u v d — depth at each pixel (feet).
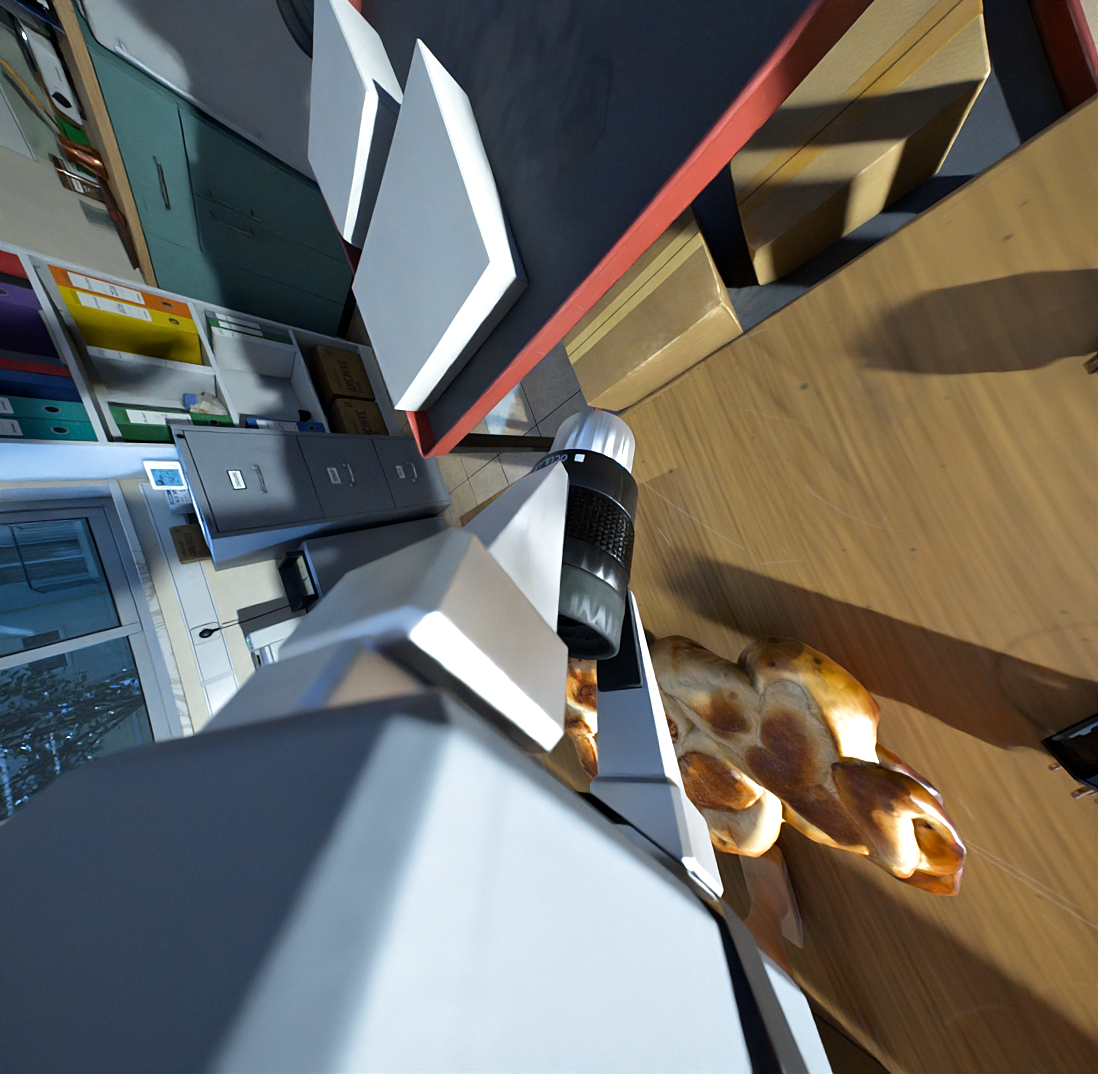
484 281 0.927
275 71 4.136
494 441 1.693
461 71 1.016
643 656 0.270
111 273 5.552
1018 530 0.479
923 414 0.507
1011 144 1.568
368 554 5.231
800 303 0.567
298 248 5.682
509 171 0.967
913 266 0.492
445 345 1.125
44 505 4.665
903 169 1.559
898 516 0.541
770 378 0.609
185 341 5.187
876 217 1.797
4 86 5.011
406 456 5.842
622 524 0.265
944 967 0.645
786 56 0.537
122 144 4.293
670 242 1.854
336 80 1.145
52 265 4.428
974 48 1.307
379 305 1.308
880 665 0.593
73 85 4.414
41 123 5.292
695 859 0.175
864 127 1.462
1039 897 0.553
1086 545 0.454
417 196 1.020
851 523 0.576
